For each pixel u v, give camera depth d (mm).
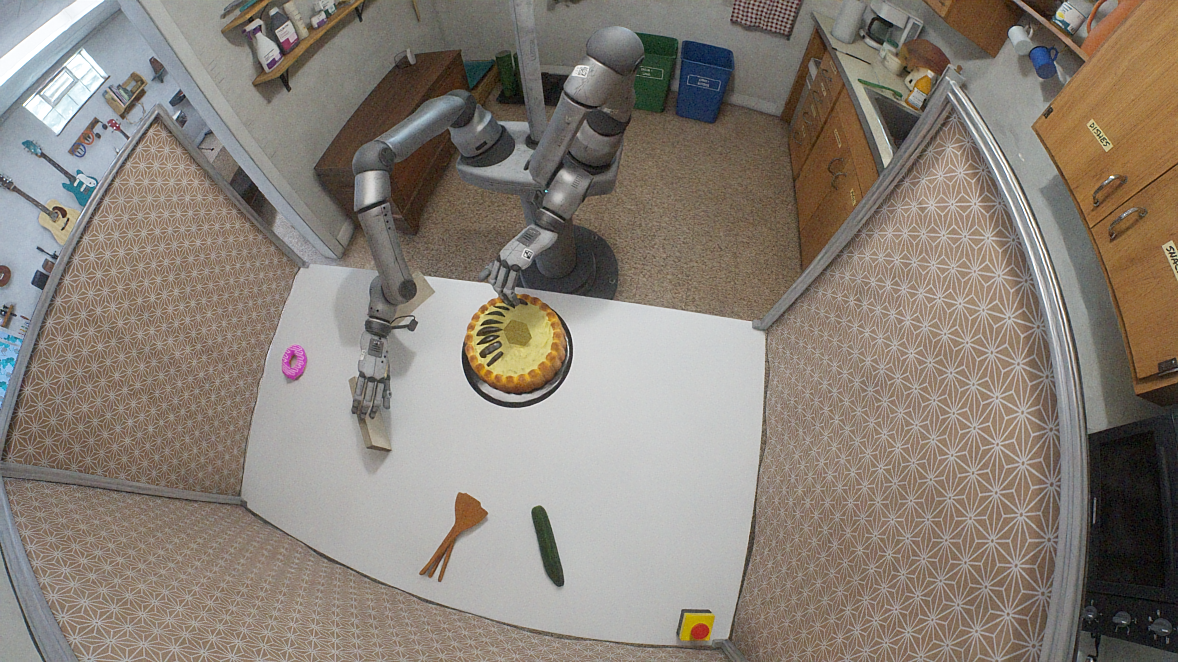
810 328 736
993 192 244
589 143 973
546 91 2257
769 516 742
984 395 255
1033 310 193
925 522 294
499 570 781
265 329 944
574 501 845
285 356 929
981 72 821
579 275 1704
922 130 335
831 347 640
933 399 343
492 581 770
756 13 1601
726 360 963
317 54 1216
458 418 913
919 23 1079
